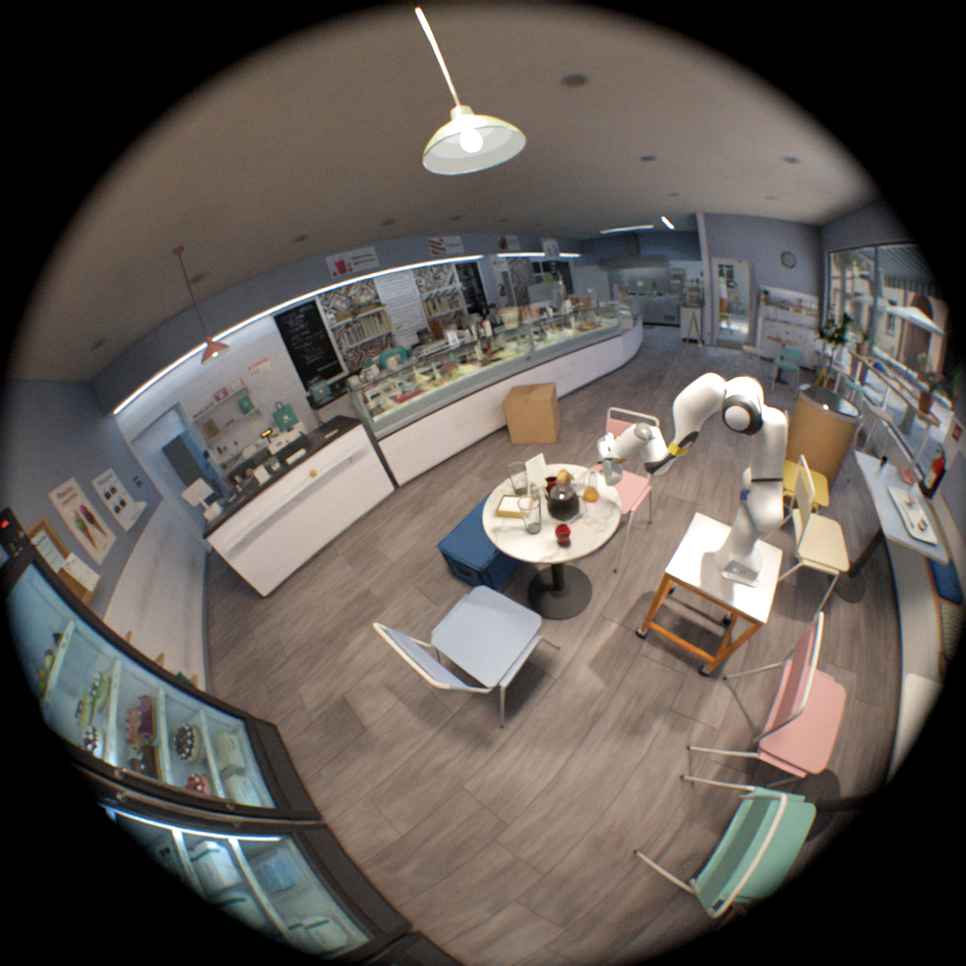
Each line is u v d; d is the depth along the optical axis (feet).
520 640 3.479
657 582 4.989
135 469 6.319
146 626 3.511
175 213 1.734
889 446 3.272
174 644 4.236
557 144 4.602
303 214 5.366
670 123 2.397
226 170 1.710
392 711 4.170
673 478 7.086
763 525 1.887
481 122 1.035
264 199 3.495
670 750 2.594
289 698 4.457
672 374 12.875
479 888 1.418
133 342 4.697
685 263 18.778
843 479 4.549
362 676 4.830
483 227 14.384
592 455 8.861
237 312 8.081
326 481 7.788
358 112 1.972
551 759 3.081
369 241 10.899
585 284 27.768
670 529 5.860
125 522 4.409
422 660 2.663
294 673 4.985
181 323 6.293
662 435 8.787
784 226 6.484
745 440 7.388
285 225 5.446
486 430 11.052
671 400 10.612
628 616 4.660
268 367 10.724
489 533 3.922
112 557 3.332
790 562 3.957
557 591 5.349
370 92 1.499
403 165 4.769
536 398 9.214
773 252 8.382
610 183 7.773
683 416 2.307
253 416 10.892
